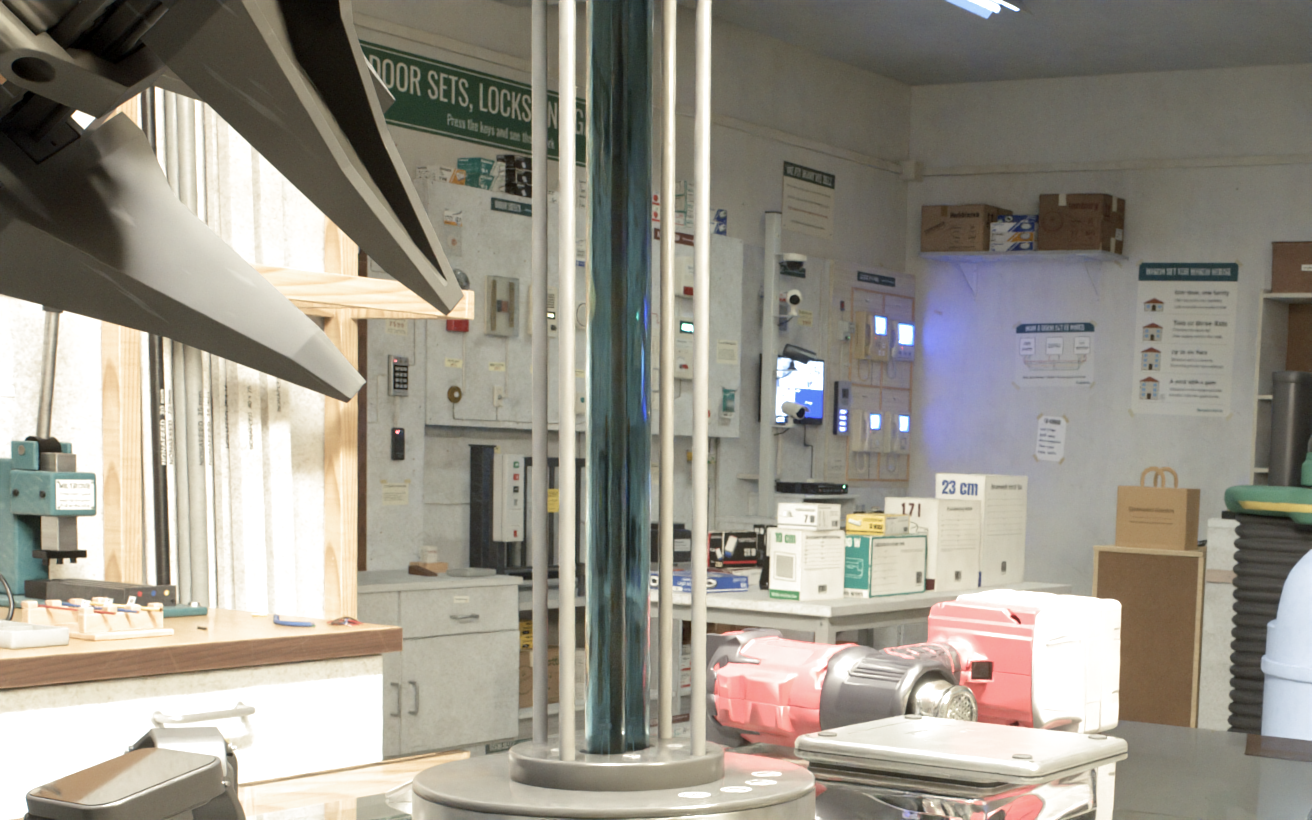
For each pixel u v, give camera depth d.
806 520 4.662
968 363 9.845
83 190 0.421
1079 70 9.304
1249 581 5.292
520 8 7.416
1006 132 9.646
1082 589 9.657
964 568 5.252
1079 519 9.634
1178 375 9.335
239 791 2.477
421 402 6.918
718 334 8.412
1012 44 8.773
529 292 7.358
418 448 6.924
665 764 0.779
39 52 0.386
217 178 3.063
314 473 3.336
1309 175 8.964
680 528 7.827
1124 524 7.250
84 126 2.901
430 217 6.906
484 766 0.827
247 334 0.429
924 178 9.875
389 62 6.873
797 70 9.006
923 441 10.000
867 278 9.535
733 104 8.611
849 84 9.385
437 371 6.999
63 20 0.392
